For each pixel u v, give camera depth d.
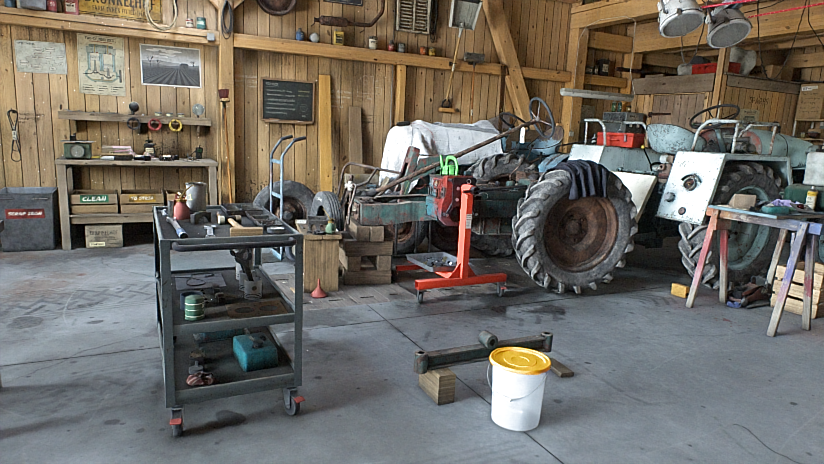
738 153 4.855
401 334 3.570
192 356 2.542
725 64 7.394
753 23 6.967
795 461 2.342
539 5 7.953
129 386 2.711
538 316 4.055
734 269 4.884
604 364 3.252
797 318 4.306
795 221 3.874
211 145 6.351
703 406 2.792
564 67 8.351
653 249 6.764
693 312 4.331
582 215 4.623
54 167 5.720
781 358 3.476
